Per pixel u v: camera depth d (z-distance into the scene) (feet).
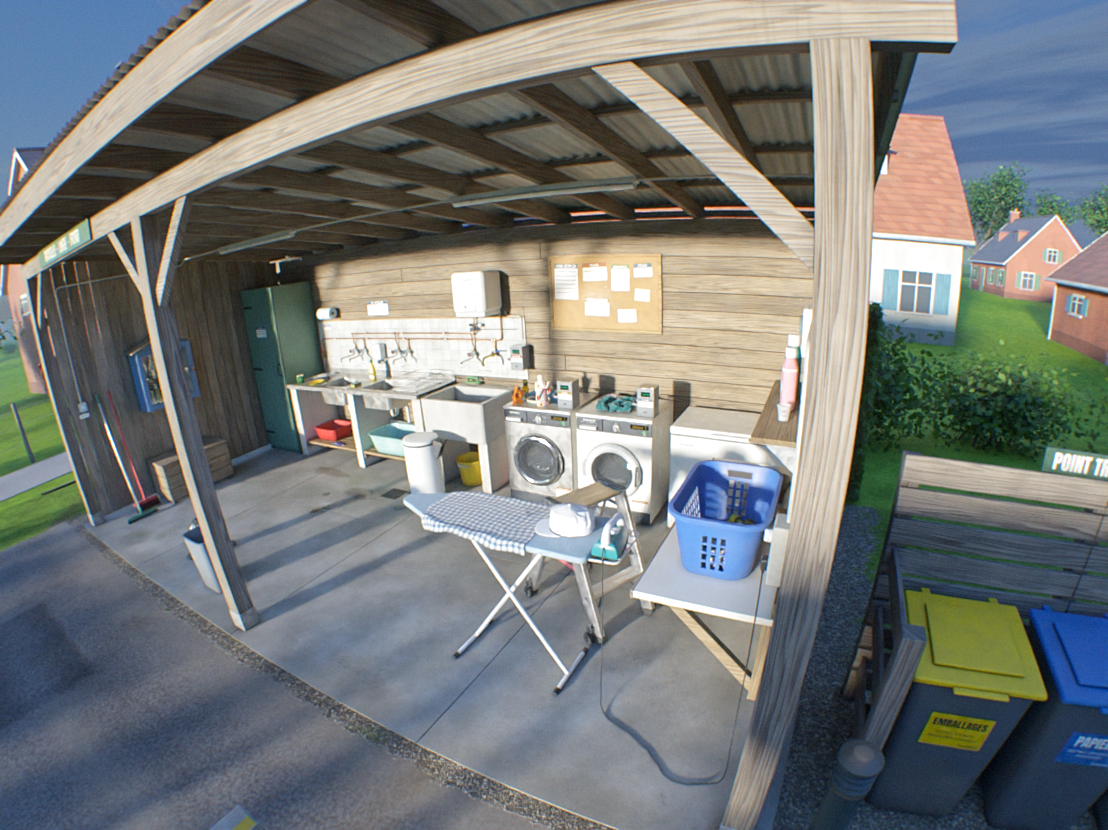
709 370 13.573
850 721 7.282
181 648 9.501
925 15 2.397
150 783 6.391
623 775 6.922
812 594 4.140
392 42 4.751
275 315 18.154
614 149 7.575
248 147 5.501
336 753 7.365
